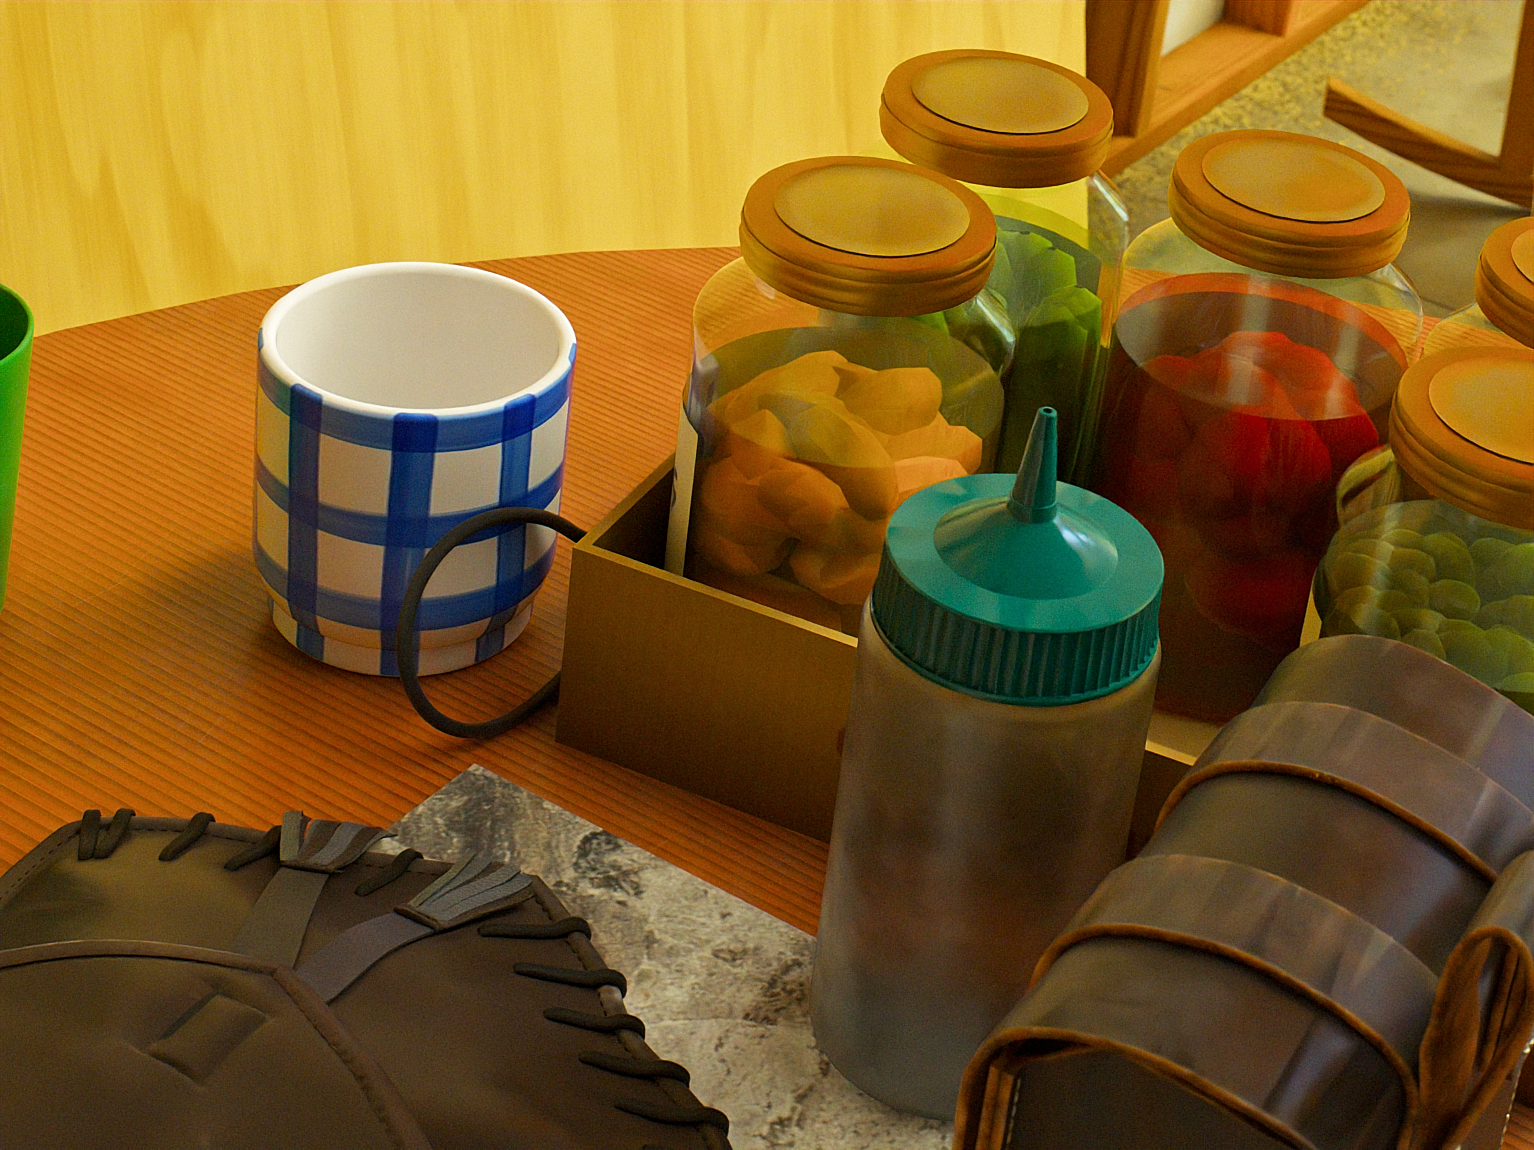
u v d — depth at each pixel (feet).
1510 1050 1.839
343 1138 2.290
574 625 2.880
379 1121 2.305
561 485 3.051
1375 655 2.243
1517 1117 2.634
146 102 4.809
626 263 3.855
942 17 7.008
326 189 5.214
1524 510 2.533
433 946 2.548
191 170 4.919
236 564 3.138
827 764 2.819
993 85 3.116
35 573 3.077
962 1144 1.930
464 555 2.937
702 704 2.853
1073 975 1.921
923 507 2.464
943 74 3.130
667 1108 2.455
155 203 4.858
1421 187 11.430
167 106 4.851
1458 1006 1.902
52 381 3.415
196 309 3.605
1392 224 2.946
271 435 2.925
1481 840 2.072
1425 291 10.629
